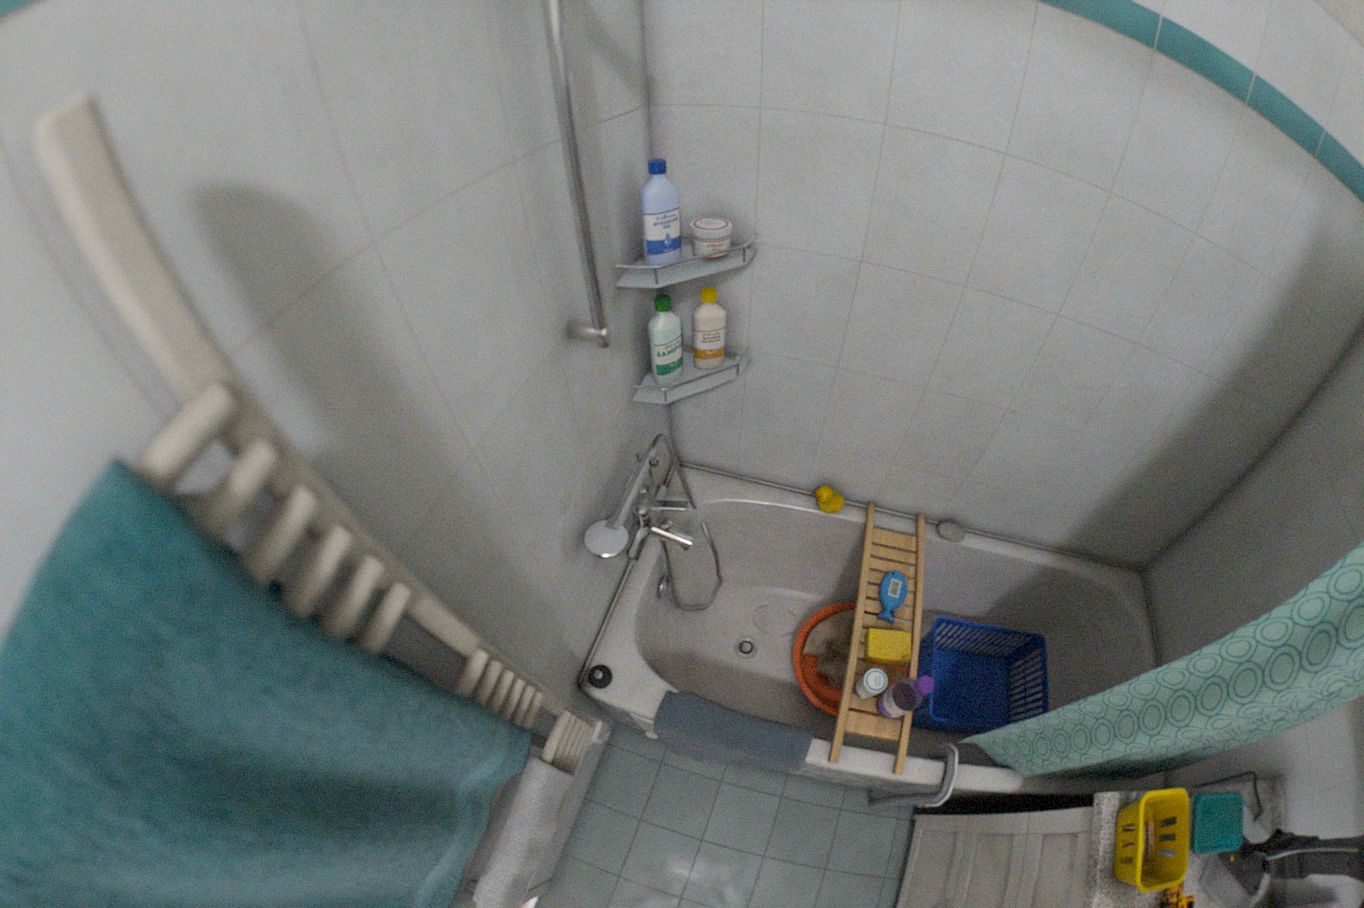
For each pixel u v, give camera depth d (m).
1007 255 0.625
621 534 0.809
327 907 0.190
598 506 0.873
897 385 0.912
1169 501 0.796
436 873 0.326
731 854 1.075
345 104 0.213
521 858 0.538
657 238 0.702
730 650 1.374
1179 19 0.213
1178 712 0.354
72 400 0.103
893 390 0.926
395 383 0.350
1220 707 0.284
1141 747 0.411
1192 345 0.541
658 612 1.202
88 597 0.080
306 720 0.193
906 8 0.410
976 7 0.367
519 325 0.507
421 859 0.294
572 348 0.642
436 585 0.454
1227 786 0.335
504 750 0.433
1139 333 0.591
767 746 0.836
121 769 0.076
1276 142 0.222
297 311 0.241
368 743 0.247
